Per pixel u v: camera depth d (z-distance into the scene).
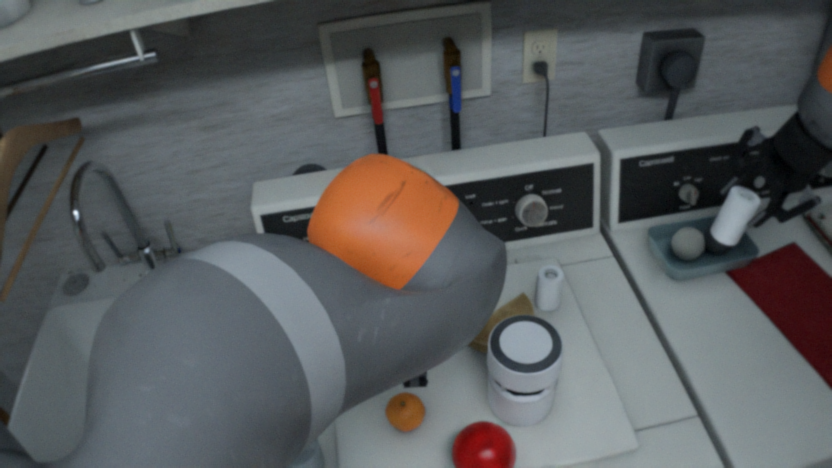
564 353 0.948
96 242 1.267
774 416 0.838
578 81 1.181
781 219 0.714
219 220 1.282
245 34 1.010
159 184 1.193
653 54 1.102
